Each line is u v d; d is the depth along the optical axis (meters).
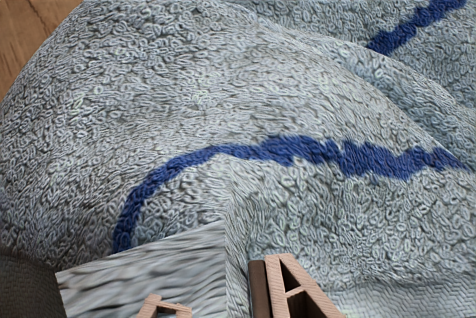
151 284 0.122
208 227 0.127
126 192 0.140
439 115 0.199
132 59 0.170
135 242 0.135
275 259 0.127
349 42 0.203
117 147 0.152
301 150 0.151
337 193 0.153
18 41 0.268
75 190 0.150
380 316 0.149
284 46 0.173
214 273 0.119
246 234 0.135
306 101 0.159
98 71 0.170
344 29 0.221
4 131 0.175
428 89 0.201
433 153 0.173
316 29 0.216
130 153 0.148
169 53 0.170
